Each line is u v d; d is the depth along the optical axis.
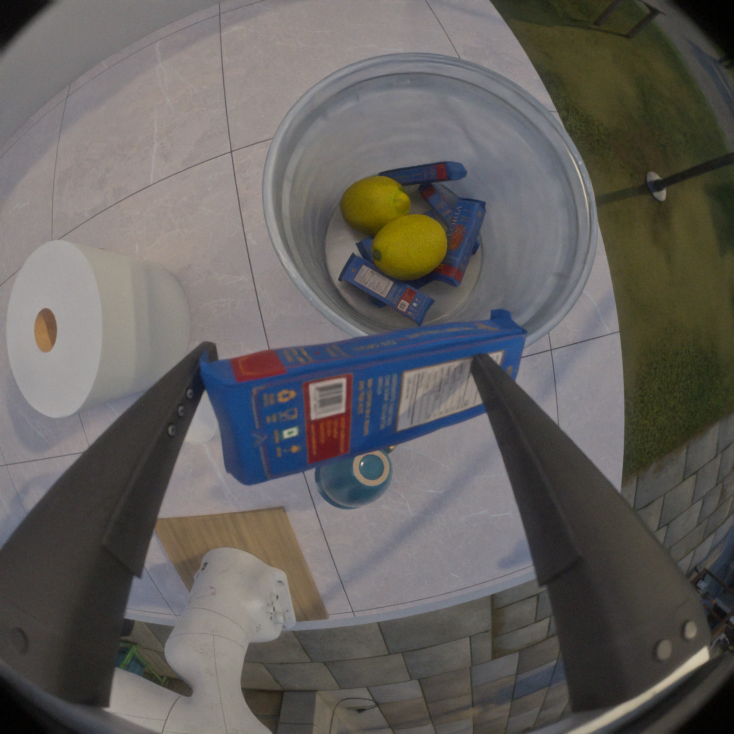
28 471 0.496
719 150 1.096
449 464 0.494
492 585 0.534
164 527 0.496
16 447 0.489
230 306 0.460
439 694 1.602
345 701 1.598
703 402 1.338
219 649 0.306
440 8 0.382
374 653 1.506
